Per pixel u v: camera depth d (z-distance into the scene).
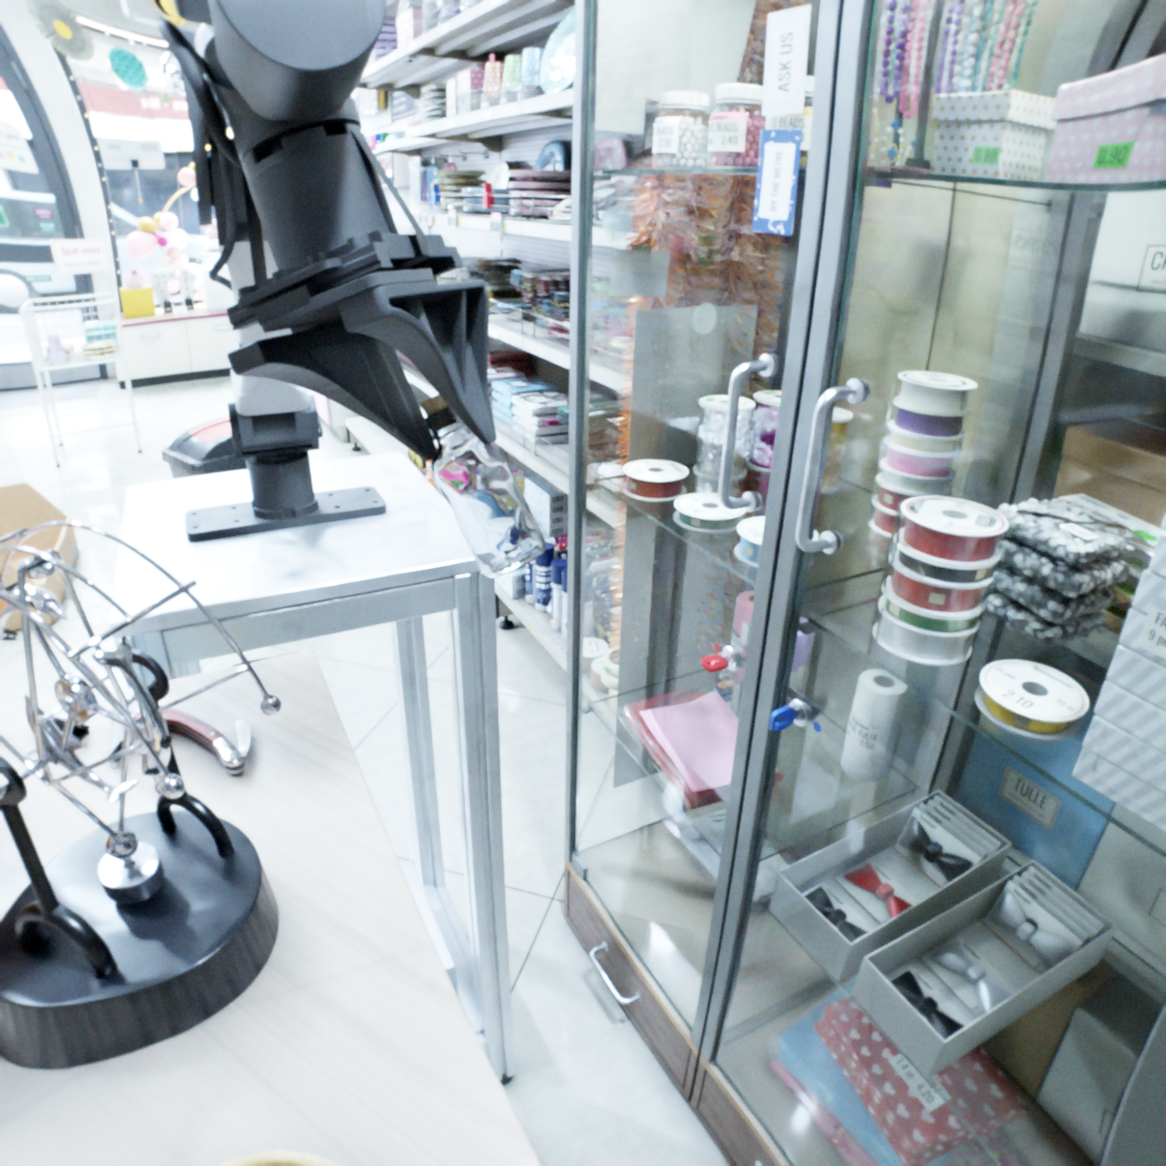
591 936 1.327
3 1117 0.293
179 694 0.539
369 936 0.368
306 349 0.348
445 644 2.305
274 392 0.694
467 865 0.937
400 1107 0.289
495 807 0.885
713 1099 1.028
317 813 0.442
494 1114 0.289
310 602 0.690
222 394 4.994
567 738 1.247
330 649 2.262
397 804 1.700
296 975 0.343
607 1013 1.263
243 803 0.445
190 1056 0.302
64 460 3.770
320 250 0.321
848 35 0.514
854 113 0.530
